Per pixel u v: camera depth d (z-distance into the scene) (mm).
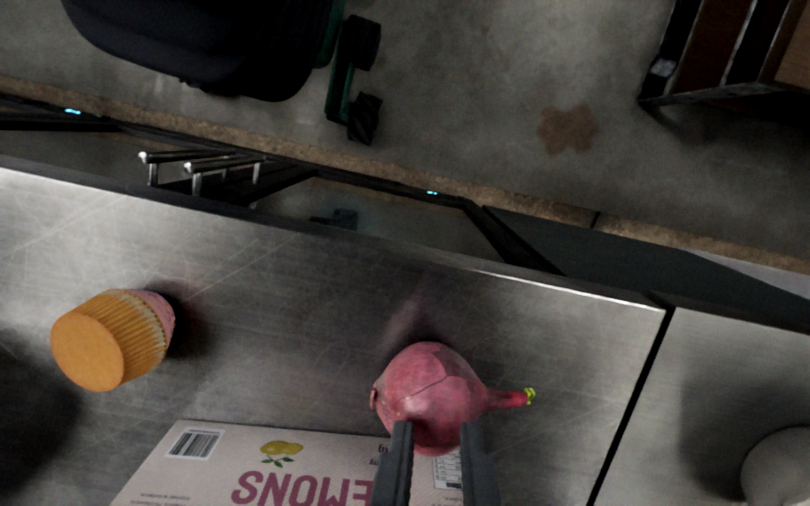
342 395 339
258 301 317
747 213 1217
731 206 1211
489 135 1149
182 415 342
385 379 288
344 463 317
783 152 1172
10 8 1051
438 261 311
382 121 1135
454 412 267
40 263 306
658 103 1085
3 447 348
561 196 1196
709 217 1219
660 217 1217
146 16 461
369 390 338
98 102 1116
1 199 294
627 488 368
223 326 322
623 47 1094
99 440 348
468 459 218
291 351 328
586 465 361
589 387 340
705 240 1240
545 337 328
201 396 338
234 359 329
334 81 877
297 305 318
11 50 1077
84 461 353
